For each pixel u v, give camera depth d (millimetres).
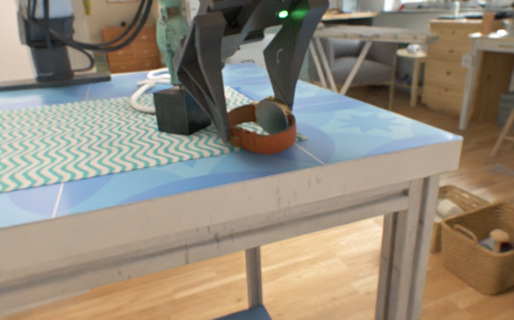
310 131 394
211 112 354
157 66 6206
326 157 325
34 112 522
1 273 260
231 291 1495
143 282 1569
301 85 618
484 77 3219
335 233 1838
